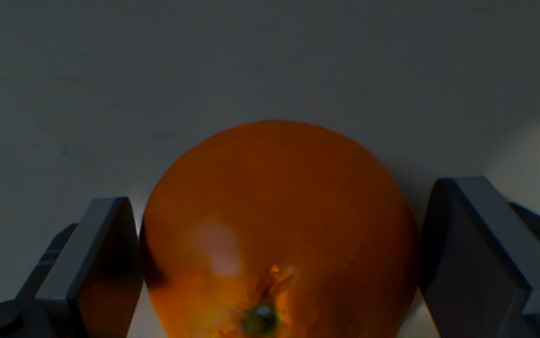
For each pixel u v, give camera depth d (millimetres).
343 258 76
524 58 95
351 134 108
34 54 117
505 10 92
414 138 106
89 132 122
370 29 98
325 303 76
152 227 89
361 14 98
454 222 78
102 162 125
